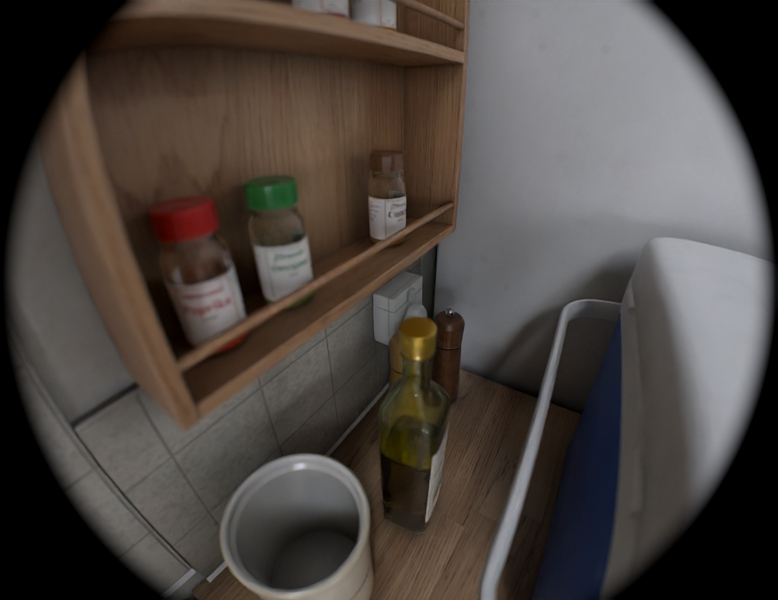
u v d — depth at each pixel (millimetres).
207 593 313
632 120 355
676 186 356
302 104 294
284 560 348
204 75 215
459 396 581
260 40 205
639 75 331
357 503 285
